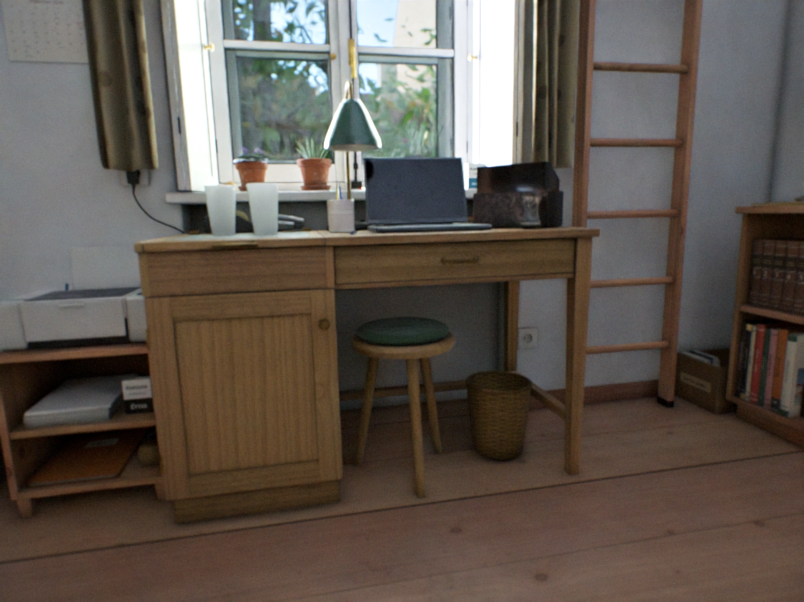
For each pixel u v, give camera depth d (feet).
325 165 5.867
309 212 6.369
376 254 4.303
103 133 4.960
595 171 6.431
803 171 6.546
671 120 6.530
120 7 4.642
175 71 5.134
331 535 4.206
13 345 4.387
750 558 3.821
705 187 6.791
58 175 5.224
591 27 5.654
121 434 5.552
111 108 4.821
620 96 6.334
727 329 7.241
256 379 4.233
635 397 7.057
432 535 4.177
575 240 4.667
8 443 4.401
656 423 6.242
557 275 4.686
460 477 5.079
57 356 4.367
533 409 6.758
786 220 6.044
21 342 4.397
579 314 4.770
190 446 4.212
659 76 6.397
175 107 5.192
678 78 6.454
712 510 4.434
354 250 4.259
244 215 5.433
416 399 4.713
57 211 5.276
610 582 3.608
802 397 5.601
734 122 6.720
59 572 3.837
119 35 4.833
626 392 7.013
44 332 4.408
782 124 6.789
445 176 5.310
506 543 4.056
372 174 5.189
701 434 5.915
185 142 5.255
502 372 5.827
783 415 5.660
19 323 4.372
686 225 6.827
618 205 6.574
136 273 5.303
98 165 5.284
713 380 6.462
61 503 4.773
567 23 5.641
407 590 3.575
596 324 6.794
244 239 3.982
